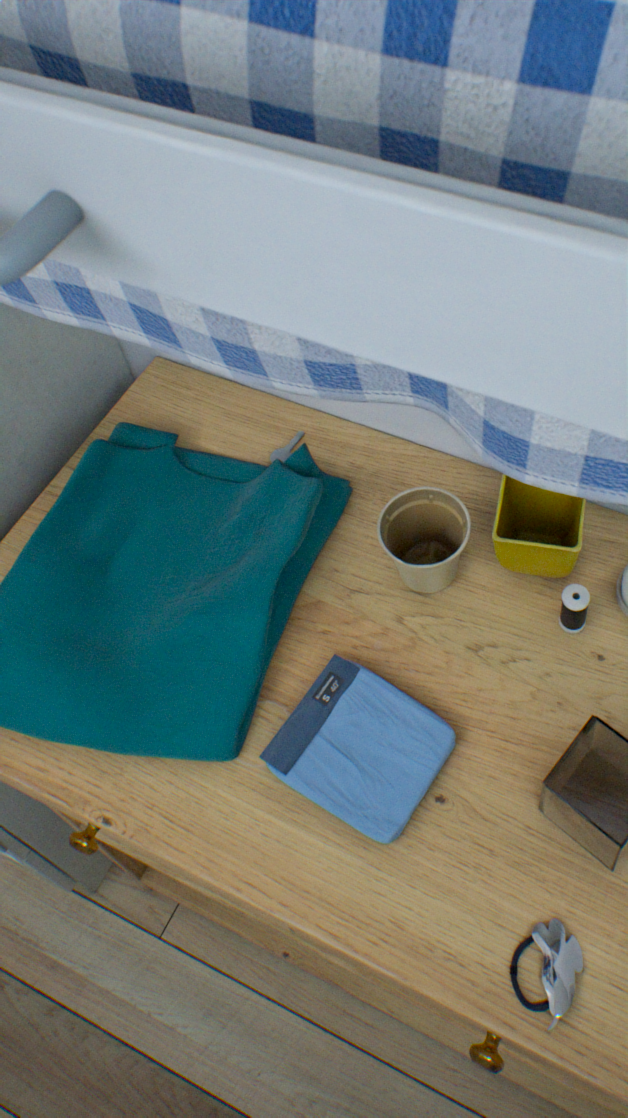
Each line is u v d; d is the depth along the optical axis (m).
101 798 0.870
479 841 0.833
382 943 0.786
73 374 1.175
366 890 0.812
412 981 0.768
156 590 0.981
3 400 1.076
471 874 0.817
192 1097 1.444
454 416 0.472
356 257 0.220
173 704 0.894
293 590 0.984
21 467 1.137
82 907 1.617
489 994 0.760
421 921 0.795
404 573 0.959
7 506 1.135
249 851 0.836
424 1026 1.423
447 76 0.312
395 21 0.307
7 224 0.274
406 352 0.239
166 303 0.467
